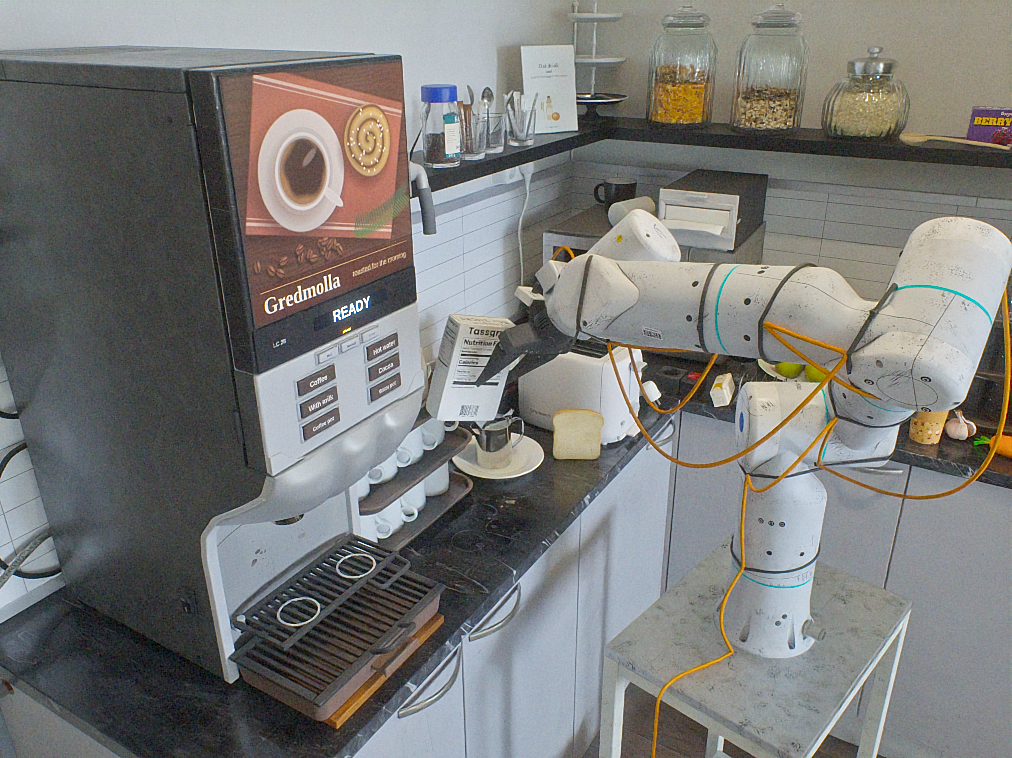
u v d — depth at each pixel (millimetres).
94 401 1049
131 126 822
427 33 1835
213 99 749
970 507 1694
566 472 1644
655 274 980
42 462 1185
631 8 2286
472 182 2106
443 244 2040
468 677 1325
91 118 850
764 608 1270
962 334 770
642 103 2364
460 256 2115
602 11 2331
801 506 1191
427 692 1220
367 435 1018
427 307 2038
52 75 856
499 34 2073
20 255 1017
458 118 1671
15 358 1117
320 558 1227
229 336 866
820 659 1278
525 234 2377
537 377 1753
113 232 900
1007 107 1860
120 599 1211
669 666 1267
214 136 765
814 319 835
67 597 1312
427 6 1816
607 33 2346
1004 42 1881
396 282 1024
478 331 1303
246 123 780
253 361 854
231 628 1110
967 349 770
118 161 852
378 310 1005
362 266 963
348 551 1308
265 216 823
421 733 1230
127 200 867
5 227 1012
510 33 2113
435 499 1549
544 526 1475
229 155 772
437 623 1233
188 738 1057
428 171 1653
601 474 1636
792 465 1055
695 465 943
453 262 2094
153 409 984
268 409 883
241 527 1113
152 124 804
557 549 1531
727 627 1321
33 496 1262
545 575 1508
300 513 995
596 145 2483
